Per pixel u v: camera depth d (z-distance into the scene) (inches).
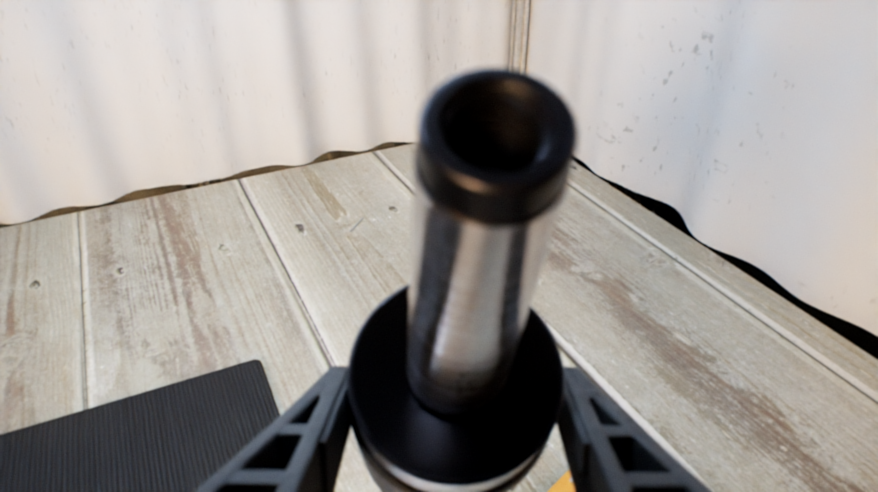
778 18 24.86
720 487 19.53
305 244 30.97
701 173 30.65
